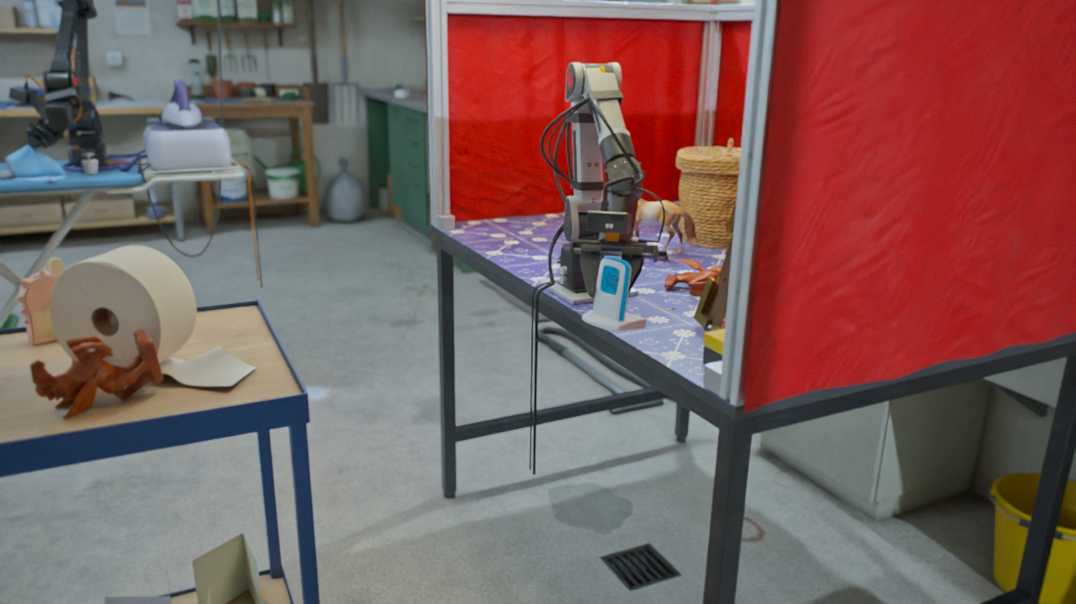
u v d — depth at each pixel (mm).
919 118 1169
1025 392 1830
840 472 2466
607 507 2466
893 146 1162
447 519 2391
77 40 2603
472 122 2252
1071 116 1329
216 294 4364
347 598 2052
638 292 1684
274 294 4381
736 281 1155
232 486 2543
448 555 2227
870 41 1097
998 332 1408
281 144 6157
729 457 1232
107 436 1146
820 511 2465
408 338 3790
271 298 4315
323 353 3597
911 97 1151
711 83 2520
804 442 2590
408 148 5480
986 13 1181
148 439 1171
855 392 1312
